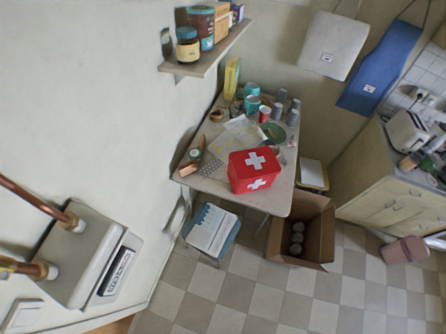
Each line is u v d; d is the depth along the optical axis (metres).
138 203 0.737
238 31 0.795
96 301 0.334
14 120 0.231
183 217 1.532
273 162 0.838
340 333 1.078
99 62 0.357
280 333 1.108
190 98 0.925
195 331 1.118
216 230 1.087
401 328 1.037
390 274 1.295
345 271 1.341
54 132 0.312
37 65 0.237
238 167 0.816
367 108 1.129
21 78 0.221
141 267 0.941
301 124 1.561
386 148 0.986
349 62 0.958
